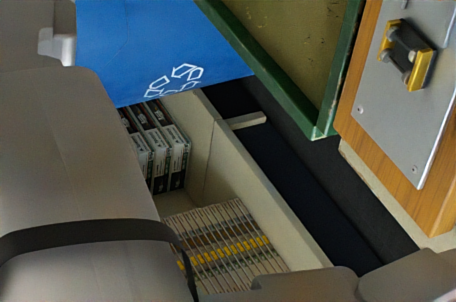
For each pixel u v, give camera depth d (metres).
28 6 0.205
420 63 0.416
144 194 0.156
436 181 0.449
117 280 0.141
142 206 0.153
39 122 0.158
